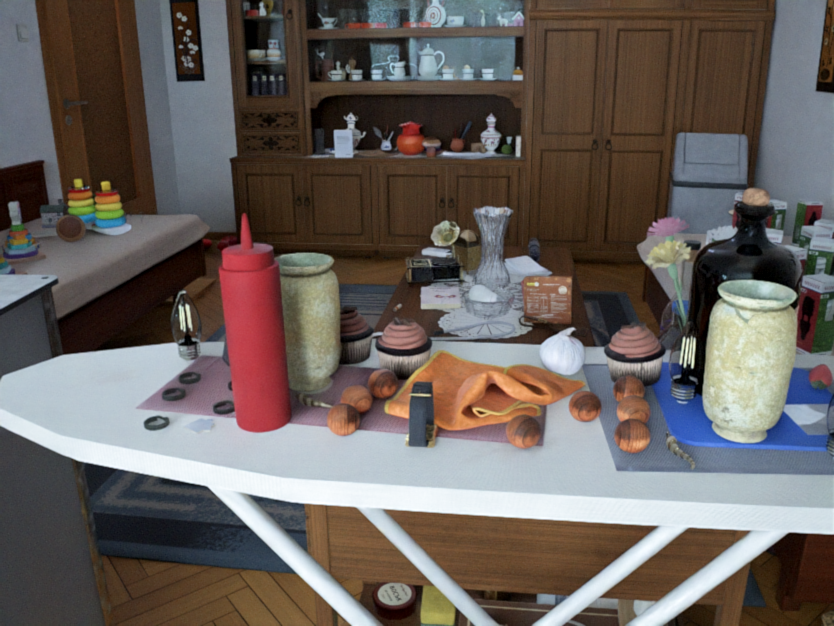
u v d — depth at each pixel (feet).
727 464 2.098
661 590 3.666
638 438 2.119
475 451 2.199
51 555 3.782
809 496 1.937
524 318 6.806
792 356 2.080
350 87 14.652
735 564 2.358
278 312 2.240
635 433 2.121
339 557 3.854
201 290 12.932
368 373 2.754
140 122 14.891
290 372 2.557
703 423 2.313
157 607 5.498
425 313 7.151
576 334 6.519
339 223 15.183
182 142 16.542
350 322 2.808
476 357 2.899
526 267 8.370
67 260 8.851
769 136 13.328
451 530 3.709
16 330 3.478
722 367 2.123
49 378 2.730
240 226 15.481
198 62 15.835
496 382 2.447
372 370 2.780
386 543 3.786
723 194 11.764
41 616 3.677
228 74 15.917
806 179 11.544
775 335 2.033
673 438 2.184
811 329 5.680
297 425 2.366
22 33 11.166
